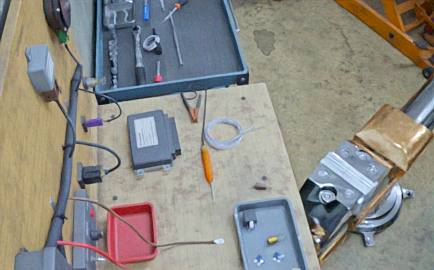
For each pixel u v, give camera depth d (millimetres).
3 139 501
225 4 1457
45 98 678
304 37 2559
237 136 1065
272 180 1013
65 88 833
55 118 737
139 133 1086
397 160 1542
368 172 1373
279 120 2226
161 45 1433
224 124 1120
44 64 620
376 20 2472
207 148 1067
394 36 2401
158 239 961
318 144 2118
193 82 1285
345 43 2499
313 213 1403
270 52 2513
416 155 1538
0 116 500
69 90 864
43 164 640
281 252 910
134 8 1520
